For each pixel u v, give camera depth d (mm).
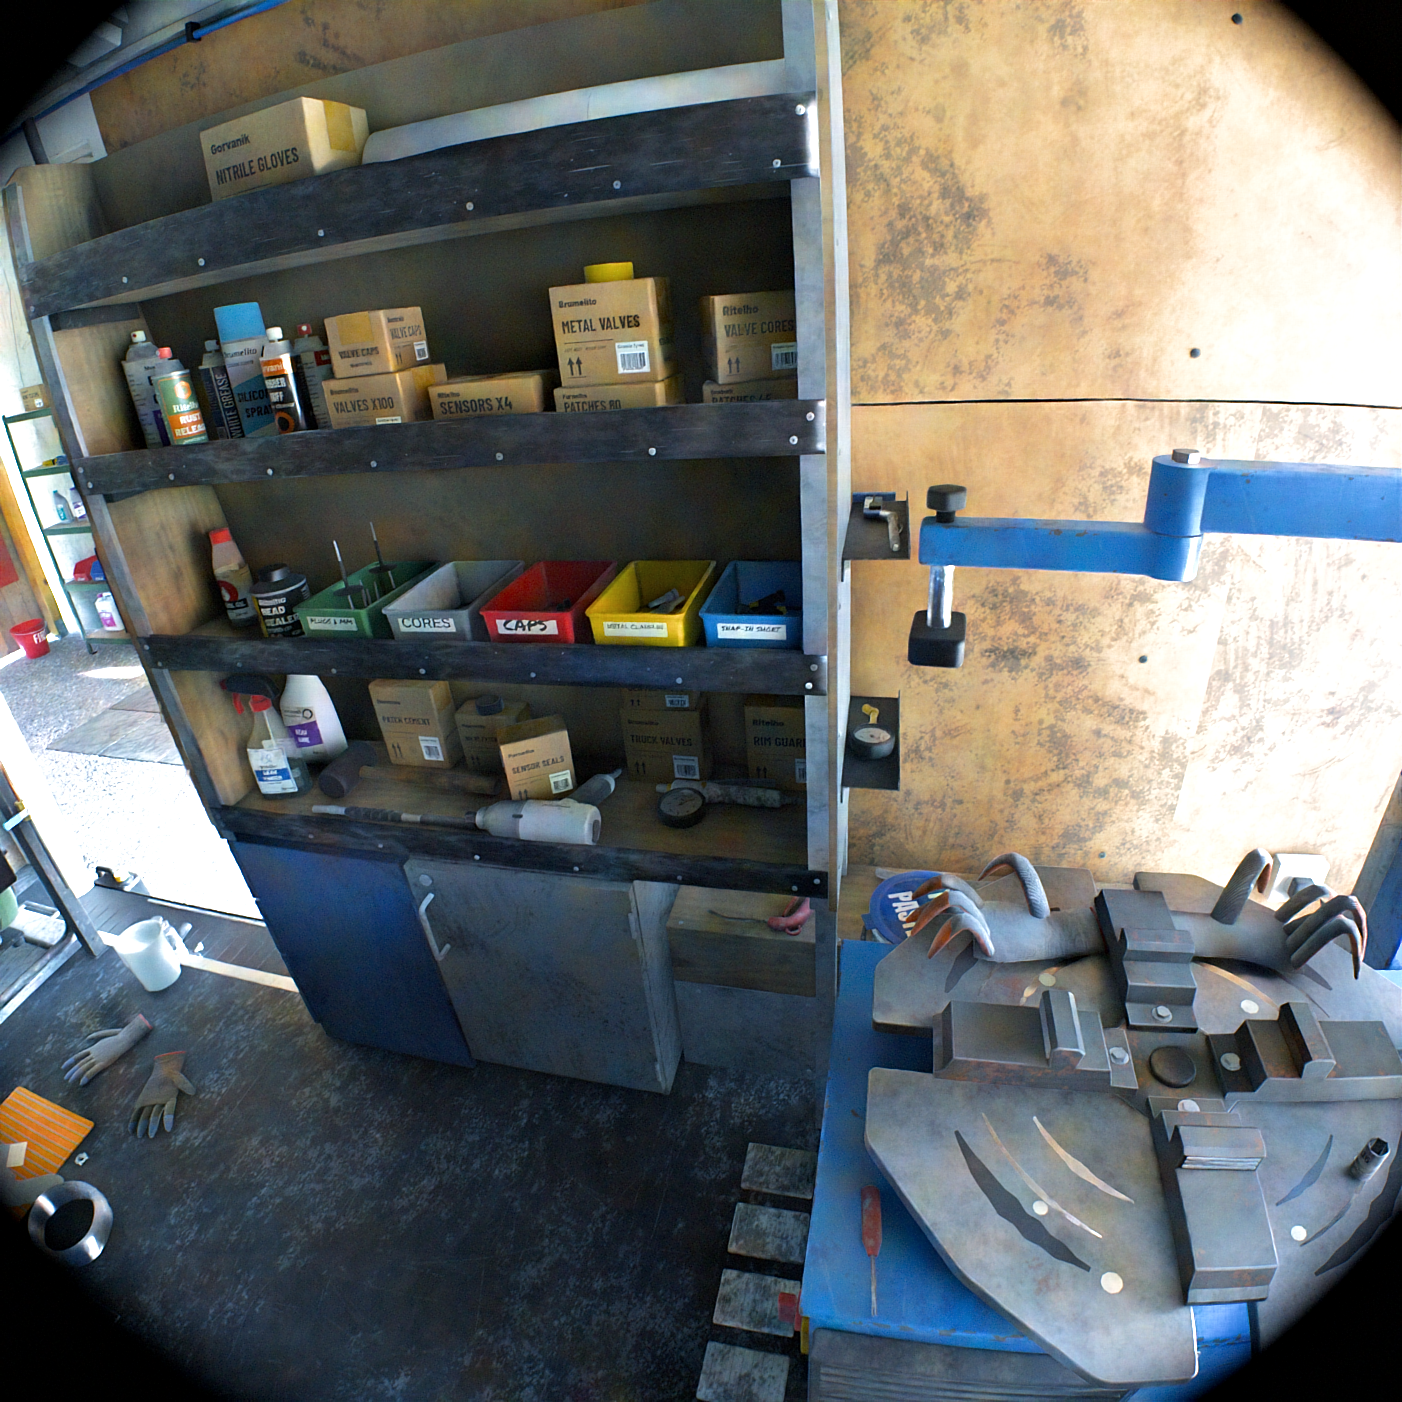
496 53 822
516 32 804
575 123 697
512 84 840
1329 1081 592
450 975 1361
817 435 786
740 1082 1433
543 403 920
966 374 989
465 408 918
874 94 808
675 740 1267
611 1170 1291
